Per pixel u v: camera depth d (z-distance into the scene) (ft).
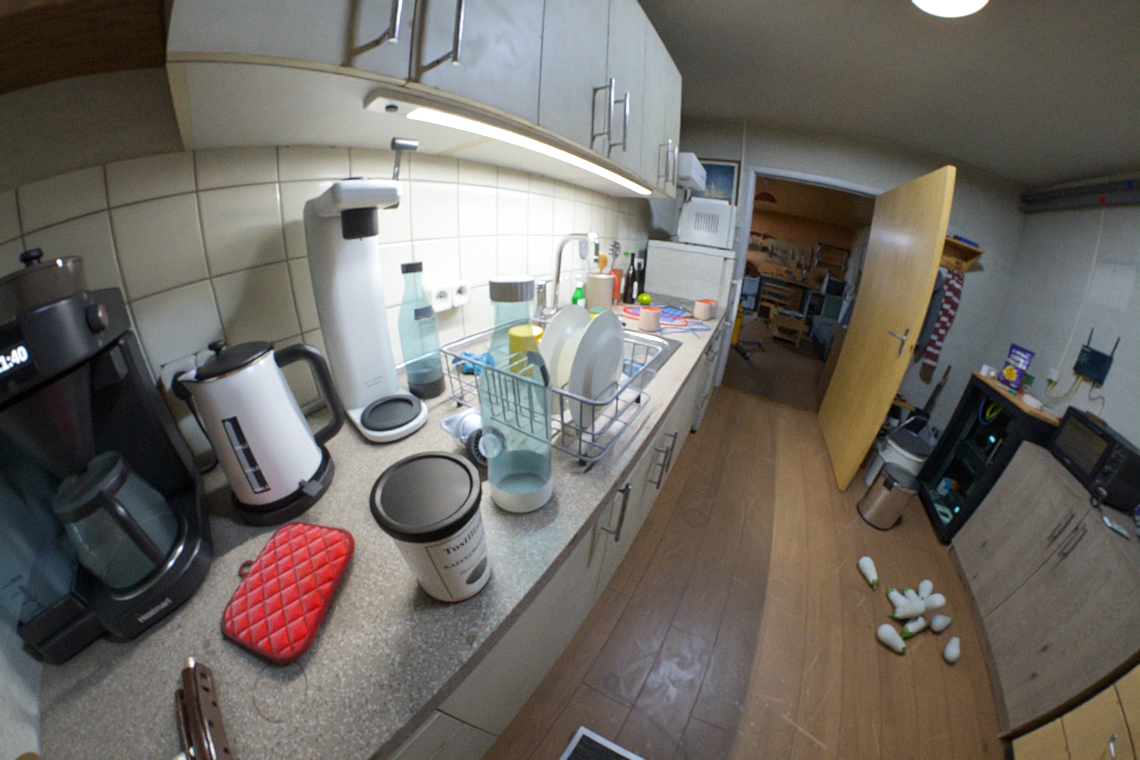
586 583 2.242
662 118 3.054
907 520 3.942
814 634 2.646
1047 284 2.061
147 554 0.397
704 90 4.935
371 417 1.672
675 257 5.715
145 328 0.747
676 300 5.618
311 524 0.967
